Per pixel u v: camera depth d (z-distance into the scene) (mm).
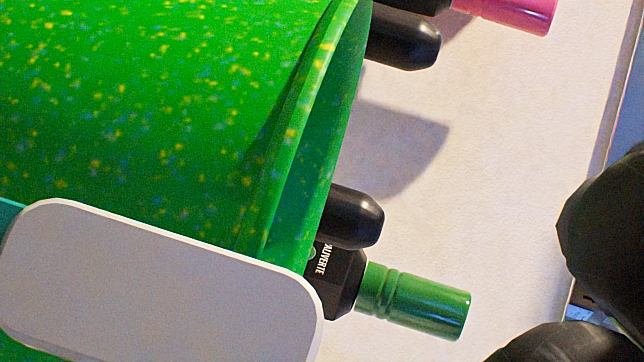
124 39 196
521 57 545
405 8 513
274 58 193
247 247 180
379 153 530
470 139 533
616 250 104
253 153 185
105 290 127
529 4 507
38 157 189
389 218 521
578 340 95
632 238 103
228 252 128
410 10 513
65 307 126
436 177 527
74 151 188
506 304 512
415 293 466
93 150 188
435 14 513
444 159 530
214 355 126
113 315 126
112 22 198
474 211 523
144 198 186
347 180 526
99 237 128
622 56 546
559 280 516
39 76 193
